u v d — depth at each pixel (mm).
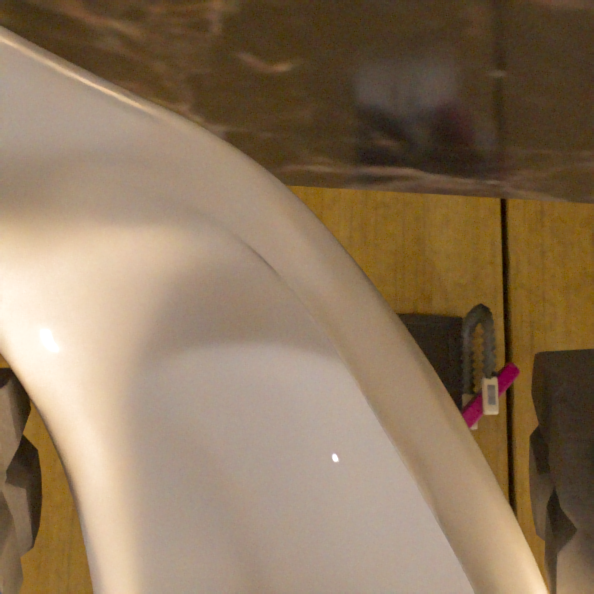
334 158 511
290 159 513
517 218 704
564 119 471
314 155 509
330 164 518
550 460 111
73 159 92
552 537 111
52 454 640
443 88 447
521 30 405
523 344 686
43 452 640
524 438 673
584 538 107
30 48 87
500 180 532
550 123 475
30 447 125
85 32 411
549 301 694
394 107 463
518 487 666
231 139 494
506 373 639
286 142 496
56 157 91
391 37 411
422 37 411
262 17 400
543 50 418
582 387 110
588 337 692
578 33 406
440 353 676
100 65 434
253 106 464
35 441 641
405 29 406
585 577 109
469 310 687
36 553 627
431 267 690
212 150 95
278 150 504
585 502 106
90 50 423
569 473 105
